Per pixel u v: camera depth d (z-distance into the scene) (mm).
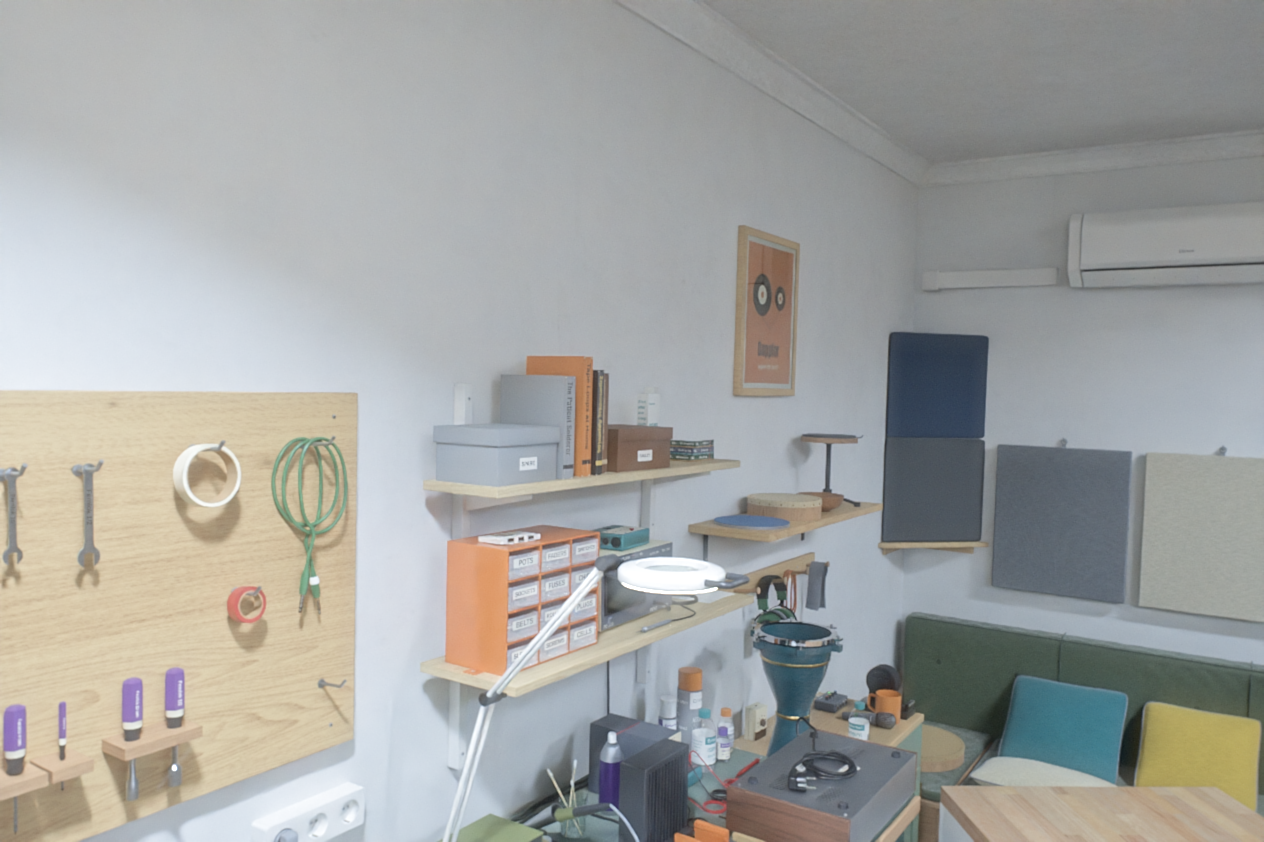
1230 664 3485
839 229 3454
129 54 1303
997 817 2014
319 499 1543
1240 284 3538
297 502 1529
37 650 1212
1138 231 3543
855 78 2985
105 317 1293
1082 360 3841
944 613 4172
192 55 1378
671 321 2515
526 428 1728
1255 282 3462
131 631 1313
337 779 1661
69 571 1240
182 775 1386
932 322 4170
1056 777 3199
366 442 1679
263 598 1441
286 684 1528
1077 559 3818
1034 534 3906
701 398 2668
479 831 1757
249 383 1481
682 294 2555
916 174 4078
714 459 2420
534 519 2078
